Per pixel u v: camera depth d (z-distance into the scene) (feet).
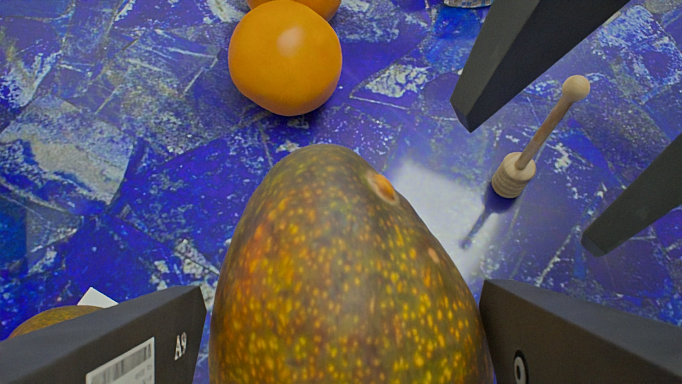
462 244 1.124
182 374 0.383
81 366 0.238
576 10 0.420
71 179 1.141
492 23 0.410
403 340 0.372
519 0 0.390
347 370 0.363
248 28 1.064
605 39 1.369
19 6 1.321
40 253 1.073
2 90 1.222
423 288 0.389
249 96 1.119
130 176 1.150
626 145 1.242
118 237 1.094
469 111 0.442
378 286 0.374
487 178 1.190
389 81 1.283
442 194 1.169
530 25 0.397
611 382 0.227
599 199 1.182
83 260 1.071
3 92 1.220
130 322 0.293
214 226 1.113
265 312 0.378
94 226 1.101
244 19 1.088
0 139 1.171
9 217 1.100
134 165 1.161
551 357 0.293
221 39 1.310
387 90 1.273
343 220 0.386
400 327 0.373
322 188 0.398
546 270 1.109
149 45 1.292
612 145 1.241
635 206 0.360
